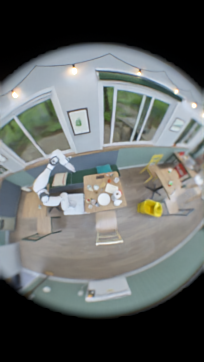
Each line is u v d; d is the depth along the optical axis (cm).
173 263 59.1
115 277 83.0
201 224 100.3
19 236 121.5
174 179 118.9
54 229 144.4
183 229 114.4
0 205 104.1
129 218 154.1
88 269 97.9
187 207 142.7
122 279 69.2
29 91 29.8
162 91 40.3
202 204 132.1
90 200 106.0
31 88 28.2
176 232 116.2
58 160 61.3
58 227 147.5
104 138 324.1
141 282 53.4
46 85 32.7
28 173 143.7
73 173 171.1
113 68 28.5
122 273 88.7
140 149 155.4
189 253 53.5
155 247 110.1
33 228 140.4
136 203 170.9
